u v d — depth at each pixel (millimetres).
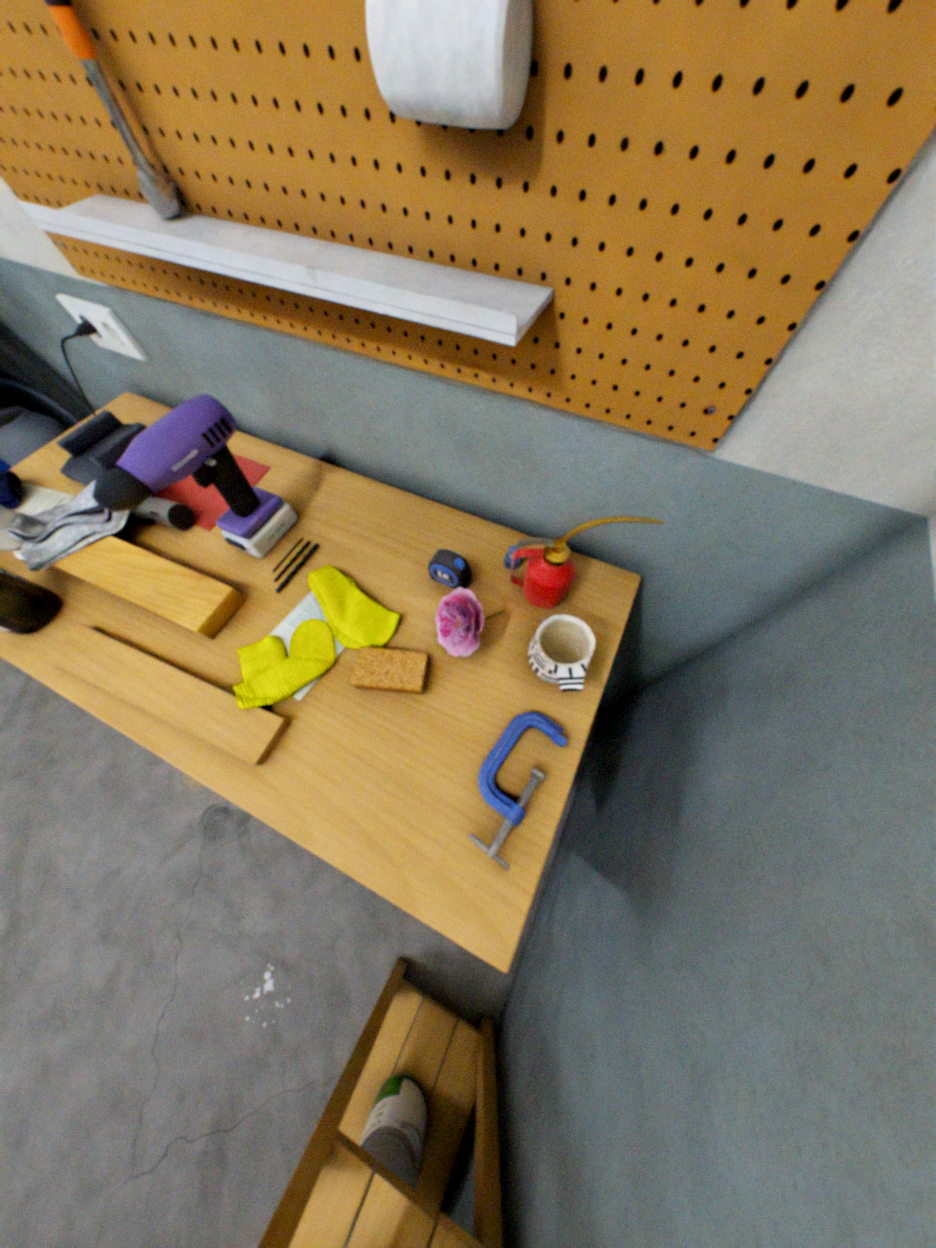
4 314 833
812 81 198
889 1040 233
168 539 644
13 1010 1014
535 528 649
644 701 960
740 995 345
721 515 467
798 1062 276
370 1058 896
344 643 544
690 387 344
